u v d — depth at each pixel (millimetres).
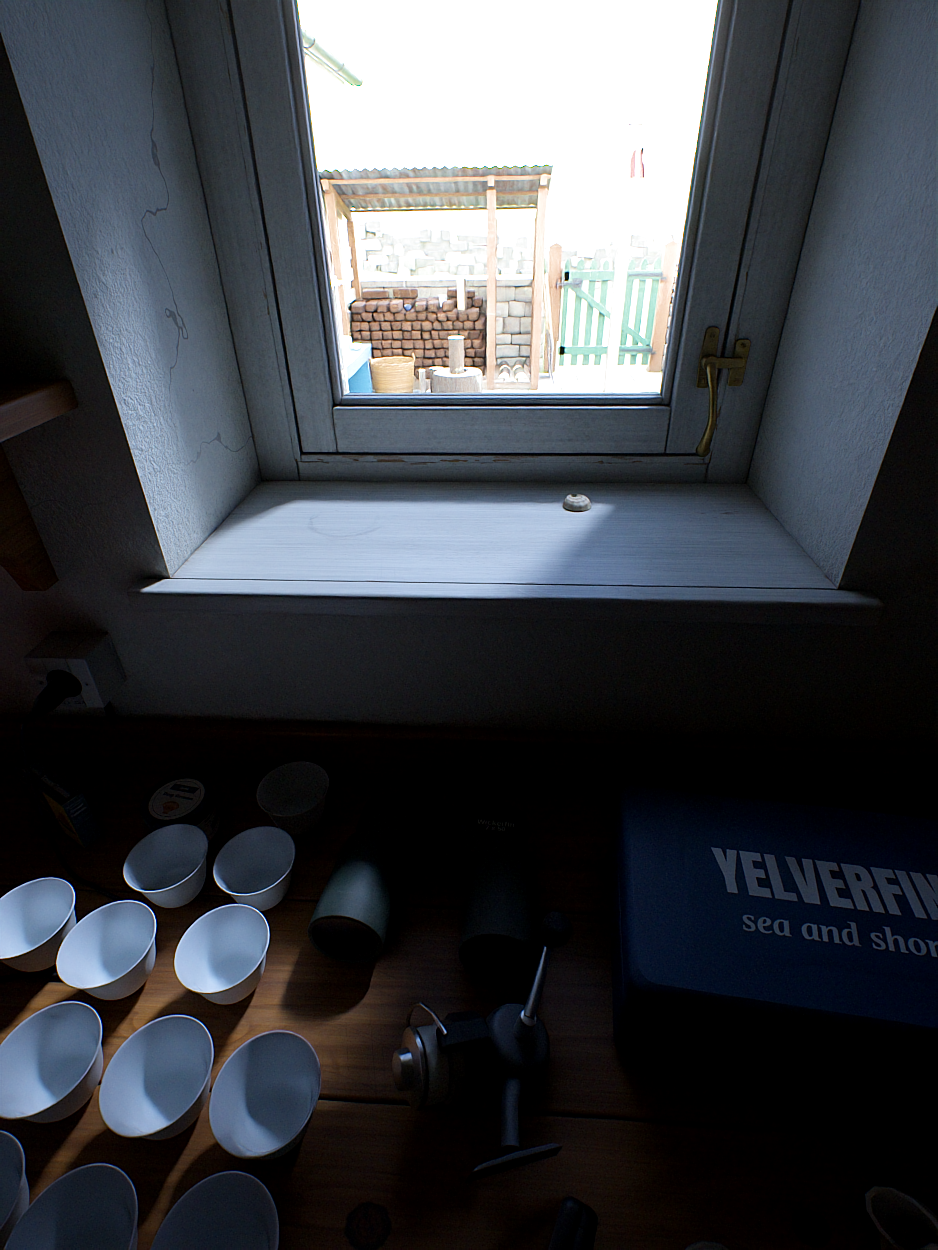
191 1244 365
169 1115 432
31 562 557
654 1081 449
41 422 460
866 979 409
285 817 592
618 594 543
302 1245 380
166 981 513
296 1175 408
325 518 689
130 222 512
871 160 508
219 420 677
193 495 624
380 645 611
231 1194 371
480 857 554
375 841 559
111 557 576
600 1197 397
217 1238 376
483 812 589
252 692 655
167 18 561
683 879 472
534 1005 437
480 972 507
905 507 504
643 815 522
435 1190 401
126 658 640
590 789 676
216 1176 368
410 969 518
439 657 615
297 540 644
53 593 602
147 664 643
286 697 655
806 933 435
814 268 600
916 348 447
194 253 617
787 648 584
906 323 459
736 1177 404
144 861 567
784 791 657
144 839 569
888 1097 426
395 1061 416
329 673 634
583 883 582
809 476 602
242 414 736
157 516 560
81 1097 424
